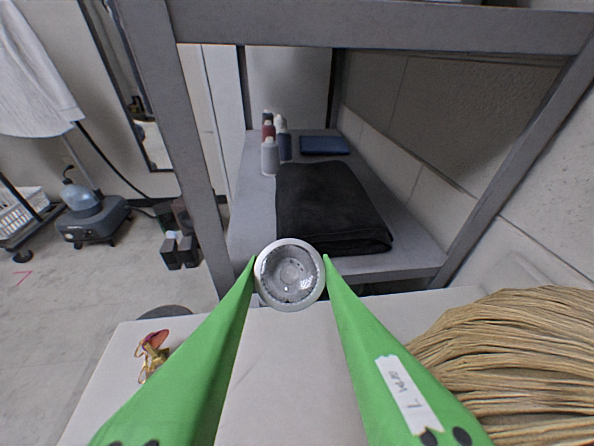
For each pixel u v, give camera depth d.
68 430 0.230
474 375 0.116
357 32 0.192
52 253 1.617
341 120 1.104
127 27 0.170
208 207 0.279
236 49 0.882
